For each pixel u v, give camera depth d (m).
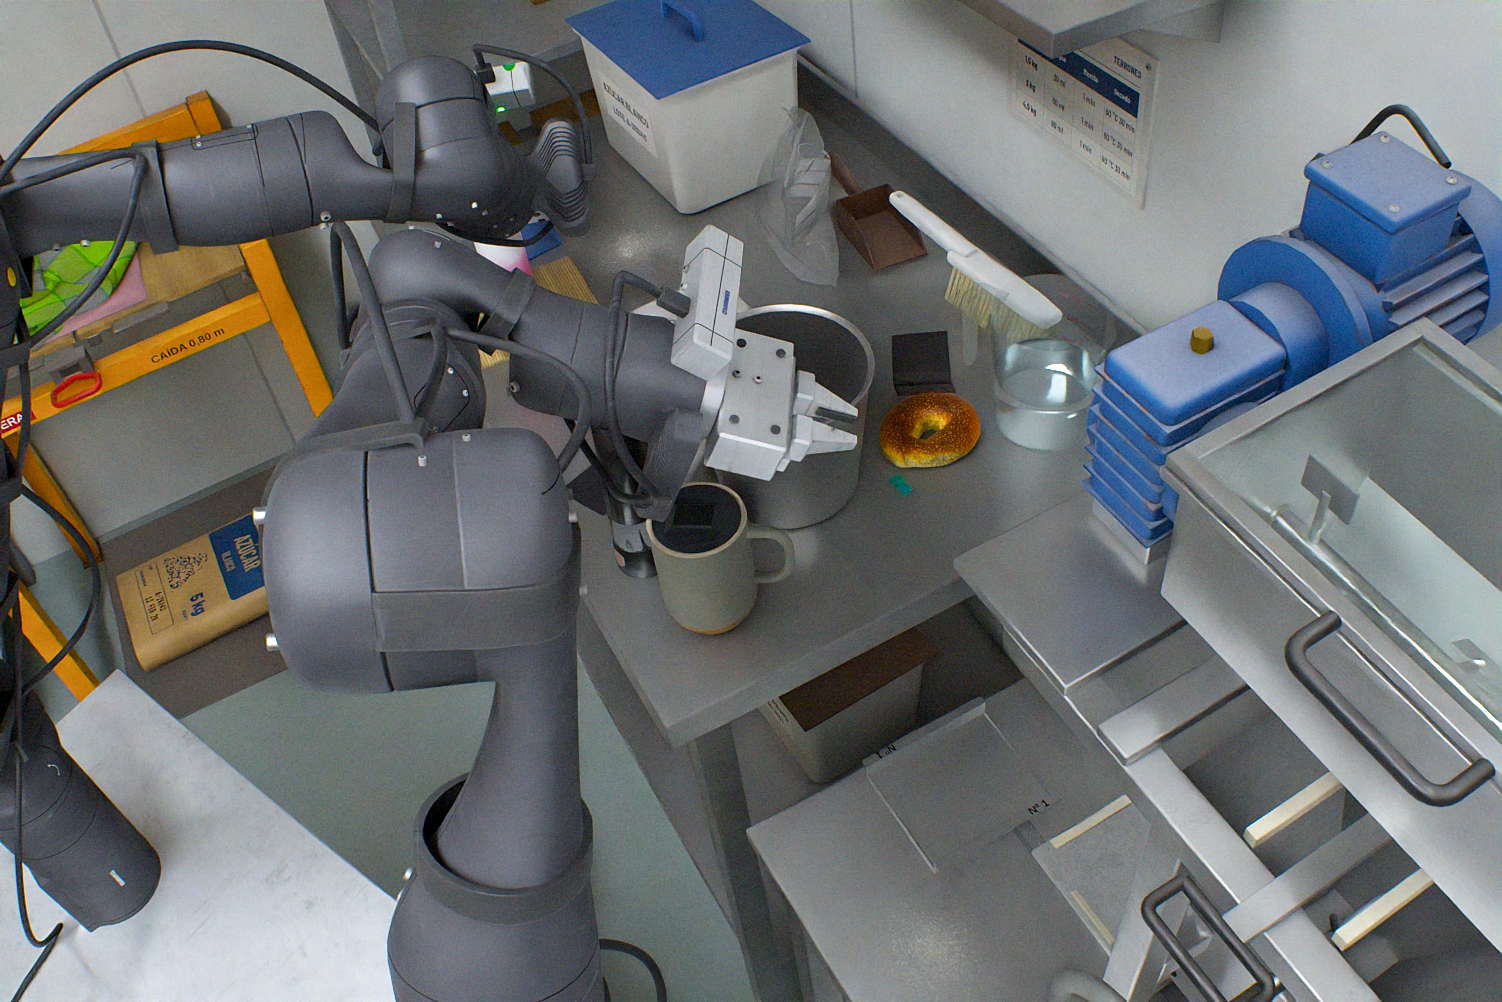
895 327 1.467
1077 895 1.114
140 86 2.146
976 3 0.940
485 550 0.427
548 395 0.740
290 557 0.416
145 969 1.074
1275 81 1.034
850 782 1.255
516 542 0.430
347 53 2.189
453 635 0.429
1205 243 1.214
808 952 1.354
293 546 0.417
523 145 1.832
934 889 1.167
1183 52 1.123
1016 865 1.173
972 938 1.129
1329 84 0.980
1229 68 1.078
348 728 2.263
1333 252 0.792
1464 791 0.519
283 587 0.416
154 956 1.082
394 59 1.718
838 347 1.268
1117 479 0.827
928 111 1.593
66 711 2.352
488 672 0.449
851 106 1.708
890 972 1.117
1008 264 1.513
